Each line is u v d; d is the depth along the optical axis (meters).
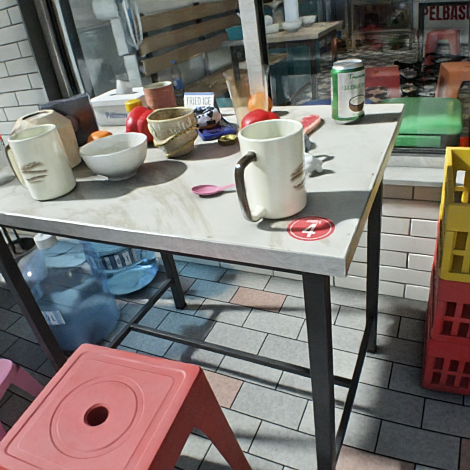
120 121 1.049
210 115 0.875
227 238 0.508
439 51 5.156
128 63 1.995
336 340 1.297
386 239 1.325
